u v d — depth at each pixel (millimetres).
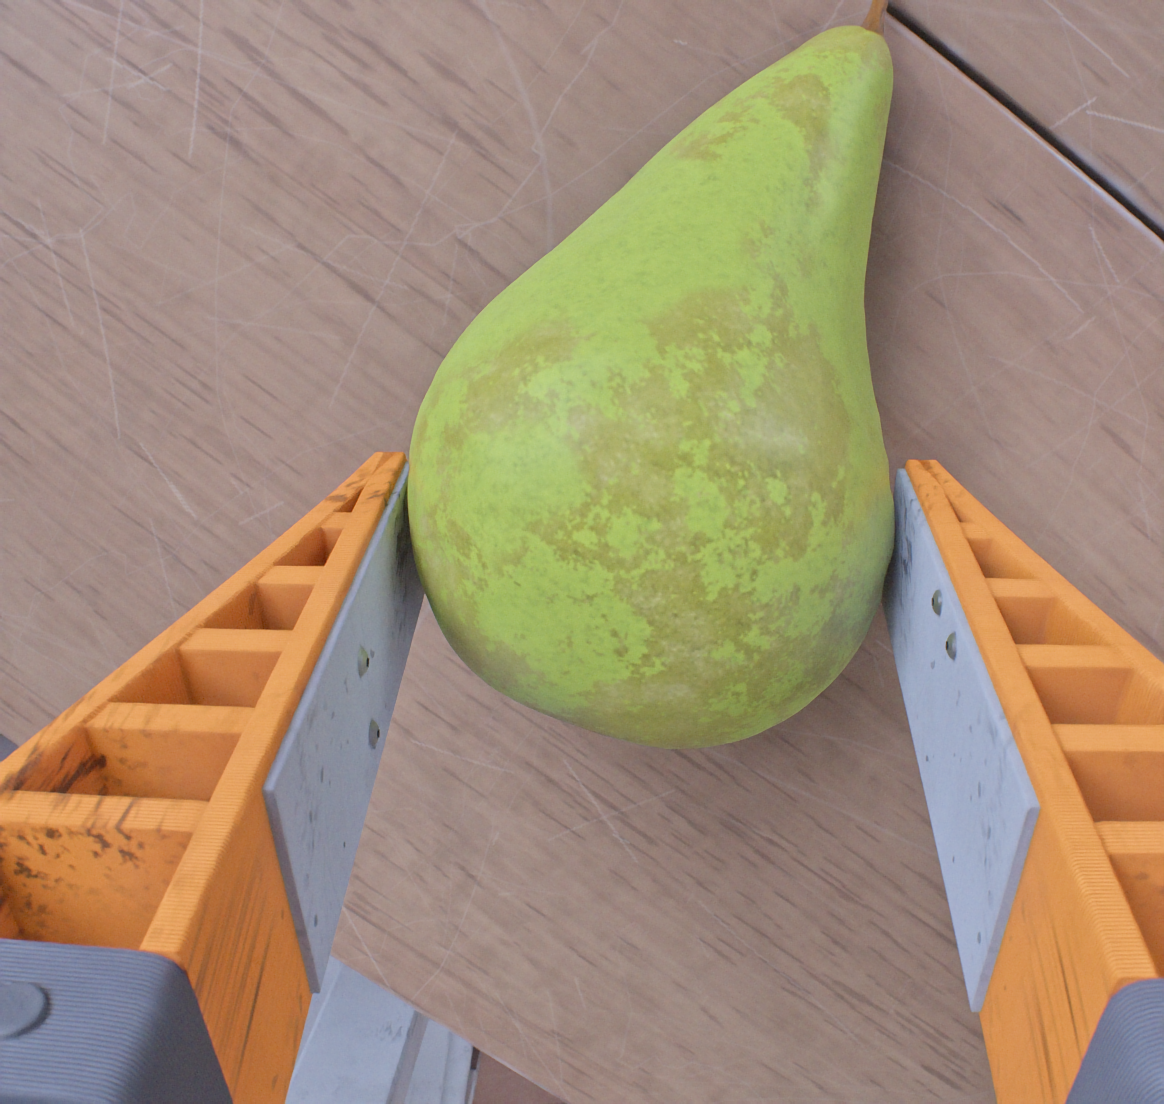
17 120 169
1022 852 96
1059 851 89
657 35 161
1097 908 82
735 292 131
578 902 201
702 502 123
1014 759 99
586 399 124
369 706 129
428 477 133
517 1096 1134
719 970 203
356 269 173
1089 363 171
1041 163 163
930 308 170
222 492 184
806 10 159
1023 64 159
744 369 126
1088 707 111
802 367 131
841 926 199
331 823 114
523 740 193
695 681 131
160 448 182
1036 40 158
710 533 123
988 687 108
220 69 166
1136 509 176
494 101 165
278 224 172
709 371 125
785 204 137
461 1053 875
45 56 166
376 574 132
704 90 163
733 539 124
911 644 139
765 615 127
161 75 166
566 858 198
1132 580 179
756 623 127
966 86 161
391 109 166
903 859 195
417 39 163
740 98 145
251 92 166
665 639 127
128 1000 76
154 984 77
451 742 193
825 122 142
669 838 196
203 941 83
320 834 110
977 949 106
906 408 174
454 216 170
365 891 202
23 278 176
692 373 124
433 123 166
